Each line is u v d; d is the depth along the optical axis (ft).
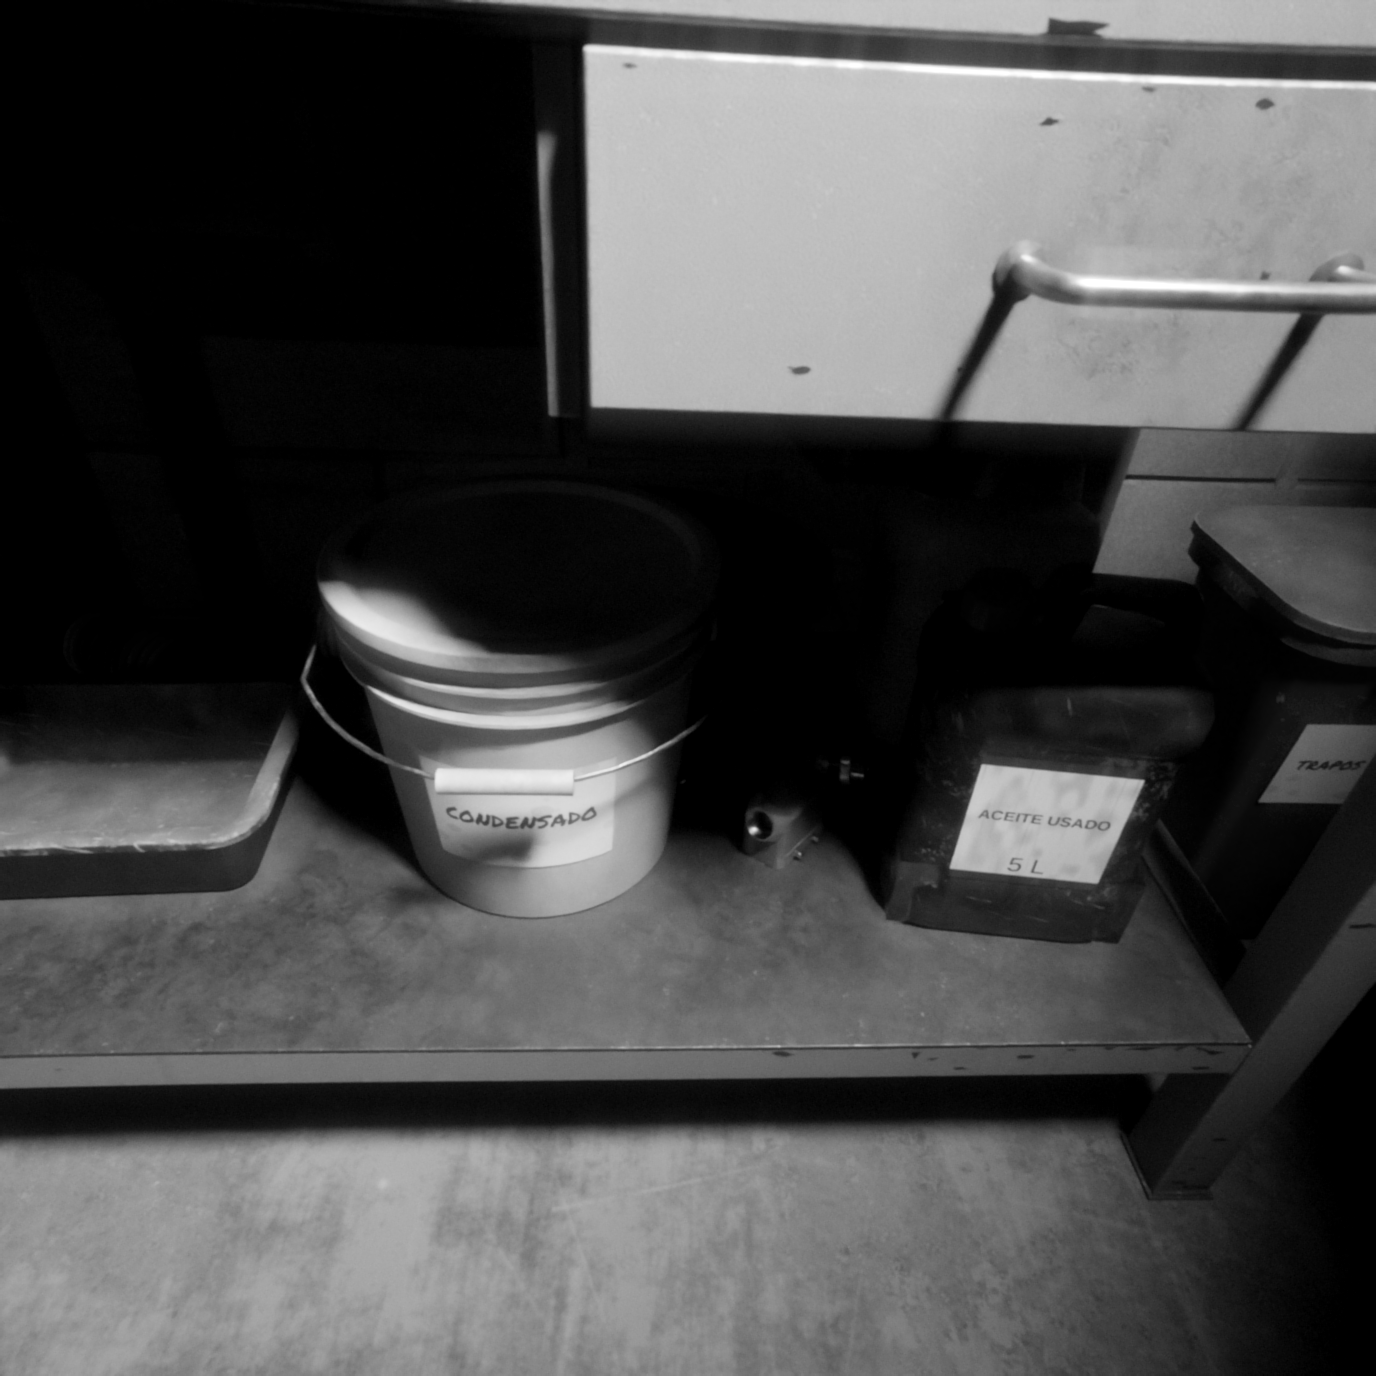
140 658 2.860
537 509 2.355
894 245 1.076
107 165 2.609
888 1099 2.765
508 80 2.529
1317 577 2.529
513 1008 2.125
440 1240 2.380
